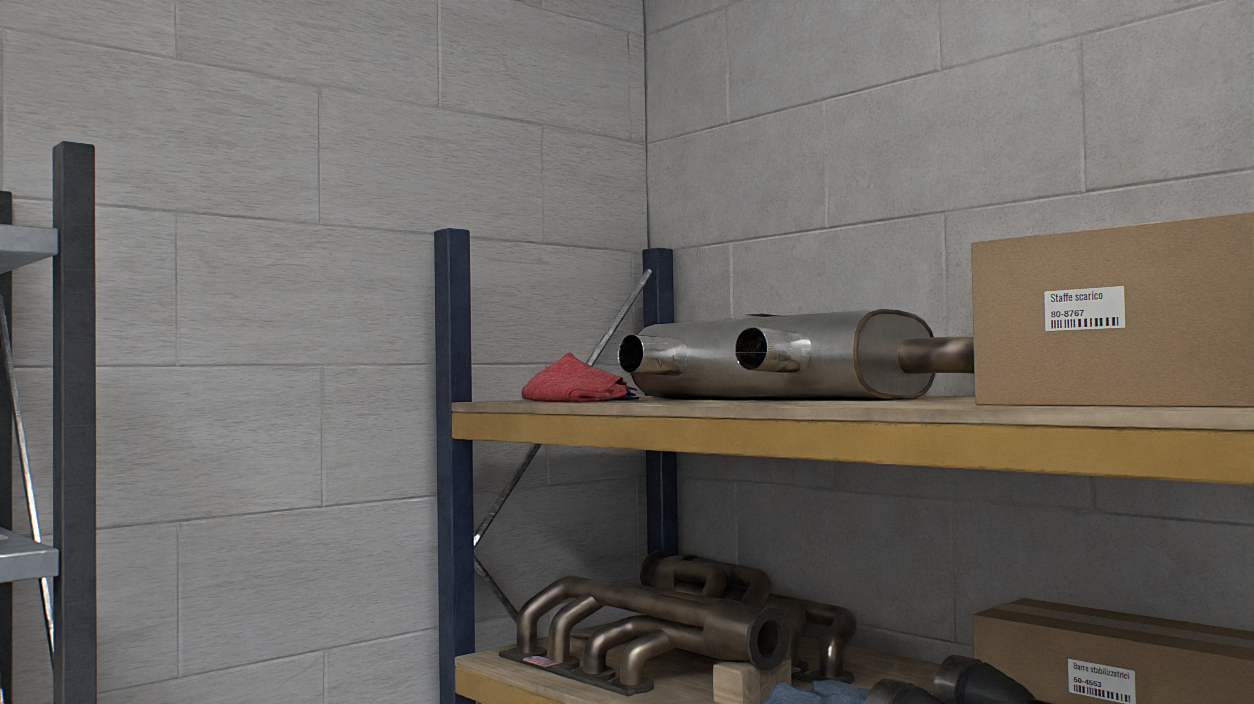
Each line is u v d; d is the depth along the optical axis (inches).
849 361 61.40
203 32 70.22
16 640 61.88
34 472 62.79
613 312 93.23
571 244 90.33
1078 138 67.22
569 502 89.32
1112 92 65.66
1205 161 61.69
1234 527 60.41
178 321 68.64
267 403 72.30
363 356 77.16
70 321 47.96
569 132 90.61
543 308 88.14
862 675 70.32
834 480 81.05
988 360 51.32
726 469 89.13
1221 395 43.99
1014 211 70.34
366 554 76.82
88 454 48.28
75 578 47.76
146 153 67.57
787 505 84.30
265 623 71.72
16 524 62.08
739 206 88.25
